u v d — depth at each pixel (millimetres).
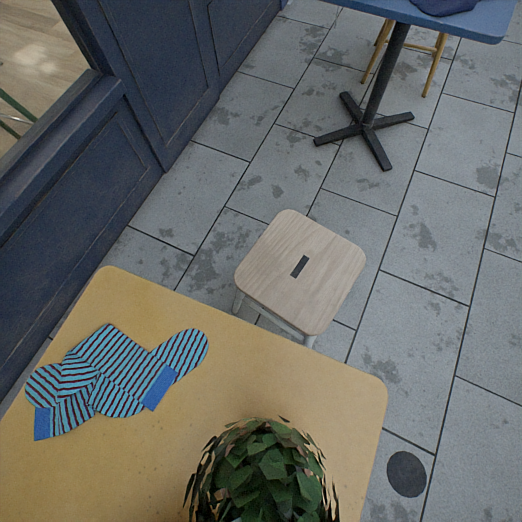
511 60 1822
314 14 2072
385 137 1642
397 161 1579
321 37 1978
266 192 1542
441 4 878
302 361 531
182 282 1377
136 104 1228
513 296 1288
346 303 1308
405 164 1569
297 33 2004
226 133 1702
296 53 1930
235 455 279
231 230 1468
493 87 1746
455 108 1698
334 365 526
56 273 1220
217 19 1521
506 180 1506
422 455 1088
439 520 1016
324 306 860
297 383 517
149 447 491
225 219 1492
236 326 559
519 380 1166
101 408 504
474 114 1676
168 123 1460
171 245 1451
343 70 1853
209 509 289
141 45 1136
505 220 1424
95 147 1152
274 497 236
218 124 1731
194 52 1429
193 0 1290
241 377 525
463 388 1164
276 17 2078
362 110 1723
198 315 570
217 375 528
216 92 1743
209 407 509
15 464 490
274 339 547
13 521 462
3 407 1210
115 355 544
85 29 951
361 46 1928
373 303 1303
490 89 1741
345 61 1882
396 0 905
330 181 1550
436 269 1348
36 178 942
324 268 903
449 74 1801
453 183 1513
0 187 922
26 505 469
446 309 1280
